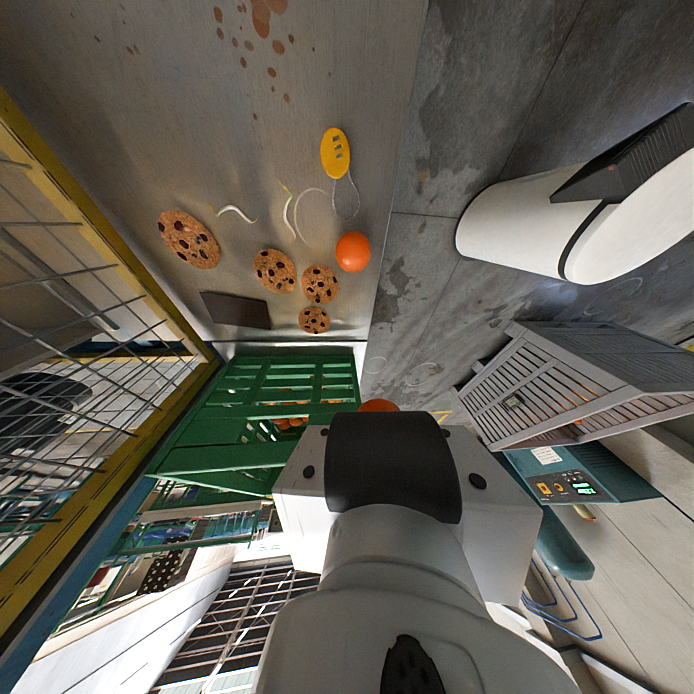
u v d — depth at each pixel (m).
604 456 1.988
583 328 1.255
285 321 0.339
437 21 0.449
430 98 0.538
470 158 0.643
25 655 0.146
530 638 2.730
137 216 0.207
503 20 0.455
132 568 2.048
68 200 0.166
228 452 0.232
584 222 0.390
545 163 0.669
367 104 0.162
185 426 0.257
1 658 0.127
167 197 0.197
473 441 0.084
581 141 0.632
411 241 0.837
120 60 0.137
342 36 0.137
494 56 0.493
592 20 0.464
